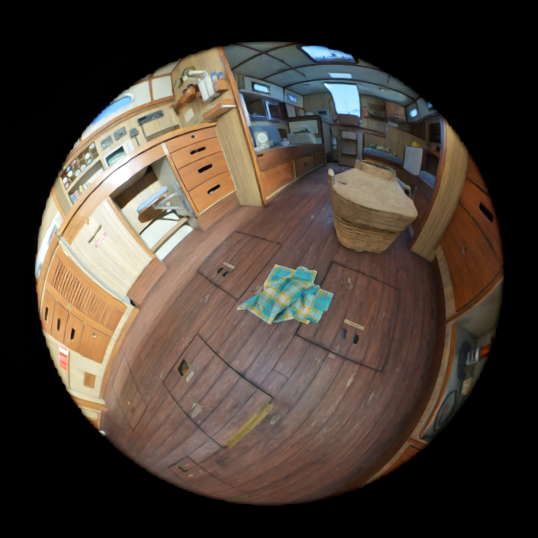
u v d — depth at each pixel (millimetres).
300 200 1023
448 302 206
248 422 269
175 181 616
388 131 618
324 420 236
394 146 762
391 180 306
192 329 526
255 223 911
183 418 260
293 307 491
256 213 1000
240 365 413
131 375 363
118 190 361
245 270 672
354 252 610
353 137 1322
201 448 159
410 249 524
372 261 557
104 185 206
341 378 320
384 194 328
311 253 657
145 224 801
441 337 198
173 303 635
